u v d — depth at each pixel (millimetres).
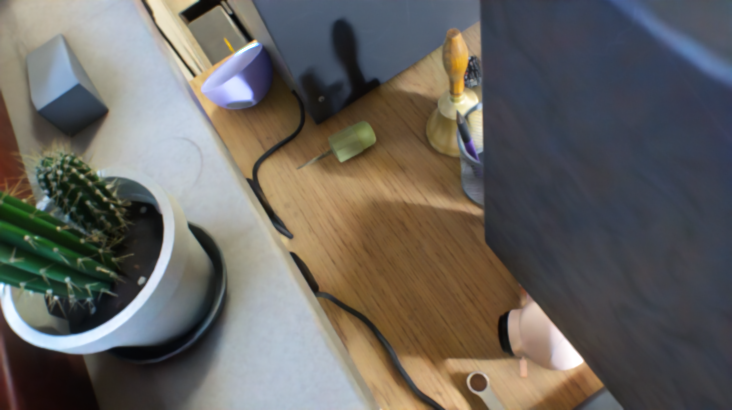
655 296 224
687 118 144
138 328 239
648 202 186
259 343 292
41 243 211
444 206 590
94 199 245
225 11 1172
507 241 378
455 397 502
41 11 467
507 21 198
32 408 245
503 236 380
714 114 135
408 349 530
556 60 184
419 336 534
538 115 221
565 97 193
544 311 402
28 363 261
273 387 280
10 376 246
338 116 675
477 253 559
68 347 230
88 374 301
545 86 202
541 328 450
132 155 371
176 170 357
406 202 602
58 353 288
